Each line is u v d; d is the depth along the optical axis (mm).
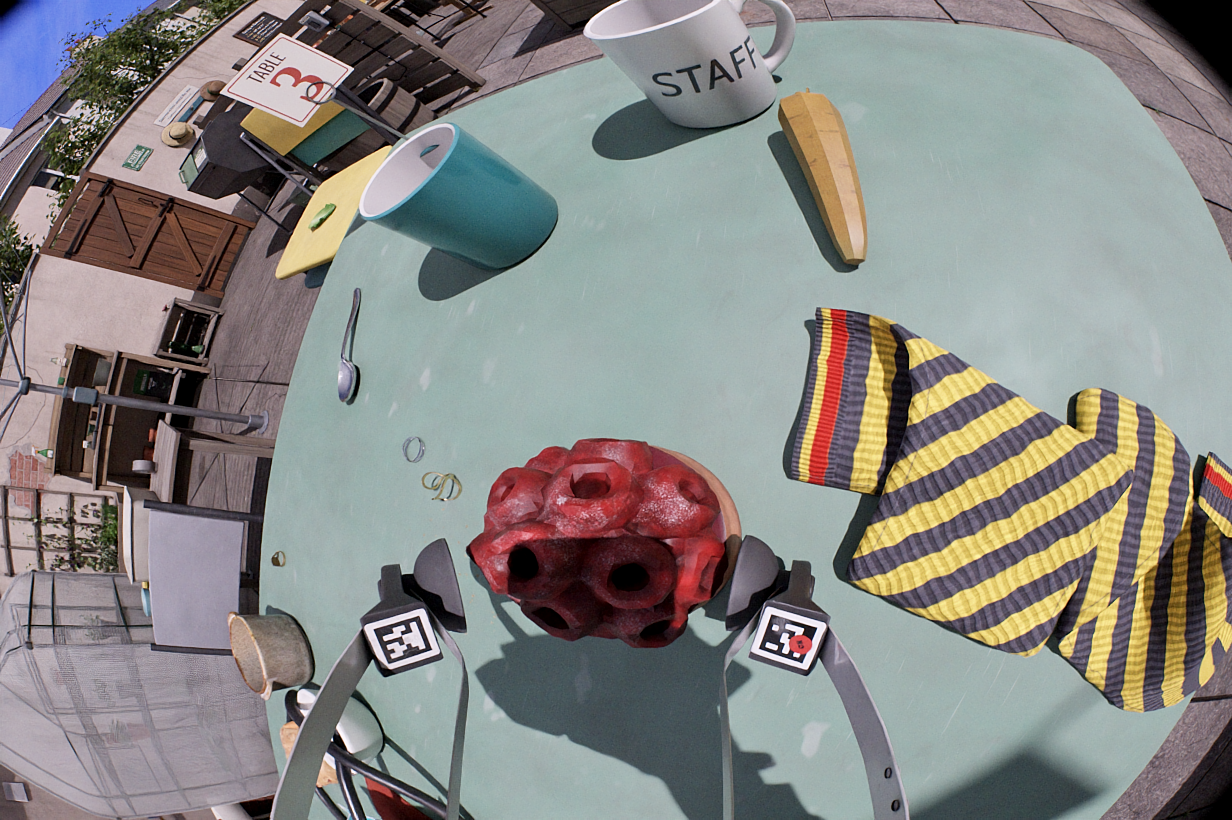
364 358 352
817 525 169
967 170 140
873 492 154
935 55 137
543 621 158
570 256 255
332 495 349
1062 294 120
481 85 1756
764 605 119
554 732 212
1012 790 87
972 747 109
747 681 170
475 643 249
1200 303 71
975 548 122
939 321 151
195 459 3014
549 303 257
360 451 333
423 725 265
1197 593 54
